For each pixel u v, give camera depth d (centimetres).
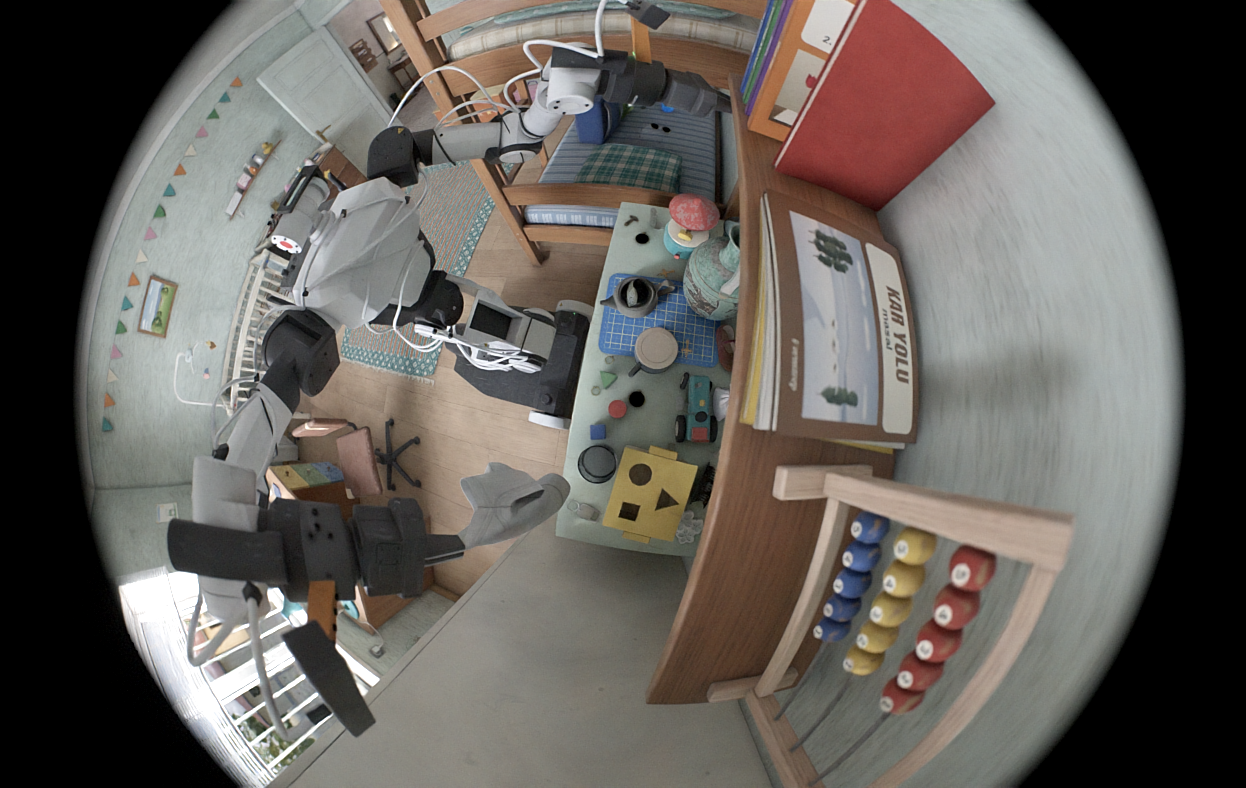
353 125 96.7
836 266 17.8
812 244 17.9
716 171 119.9
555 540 90.1
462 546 24.2
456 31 62.2
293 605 30.7
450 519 140.3
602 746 16.3
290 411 22.1
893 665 8.3
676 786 9.1
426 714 12.4
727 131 109.6
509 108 31.3
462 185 161.1
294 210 13.8
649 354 64.7
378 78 114.6
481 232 155.8
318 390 28.8
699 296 58.6
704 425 64.8
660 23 12.0
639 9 10.9
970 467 10.1
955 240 11.1
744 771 9.9
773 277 18.5
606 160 101.9
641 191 85.5
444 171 163.8
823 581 15.2
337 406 145.9
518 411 146.4
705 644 17.9
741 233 22.6
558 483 53.5
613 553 89.1
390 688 13.2
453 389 147.4
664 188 100.8
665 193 85.4
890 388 16.9
